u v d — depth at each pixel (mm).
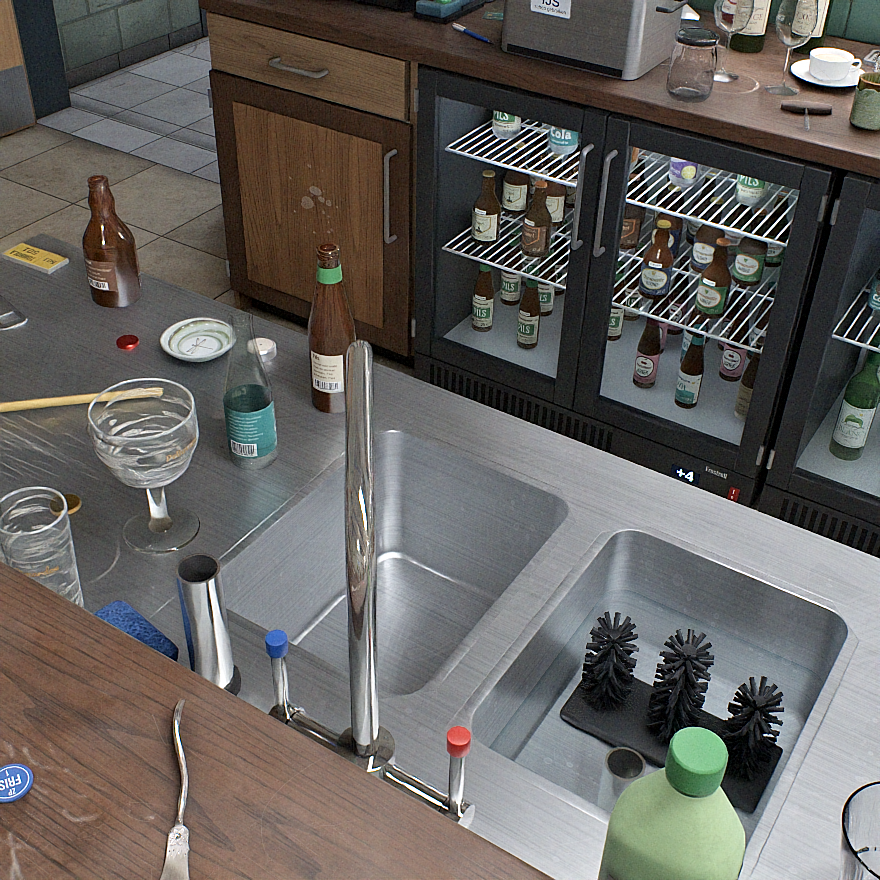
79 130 4277
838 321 2360
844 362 2650
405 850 708
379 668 1318
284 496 1250
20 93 4182
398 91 2537
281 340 1501
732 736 1114
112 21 4680
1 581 885
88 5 4549
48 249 1682
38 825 716
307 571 1316
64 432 1331
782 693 1094
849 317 2471
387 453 1370
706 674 1116
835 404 2738
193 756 760
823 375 2444
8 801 727
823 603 1142
